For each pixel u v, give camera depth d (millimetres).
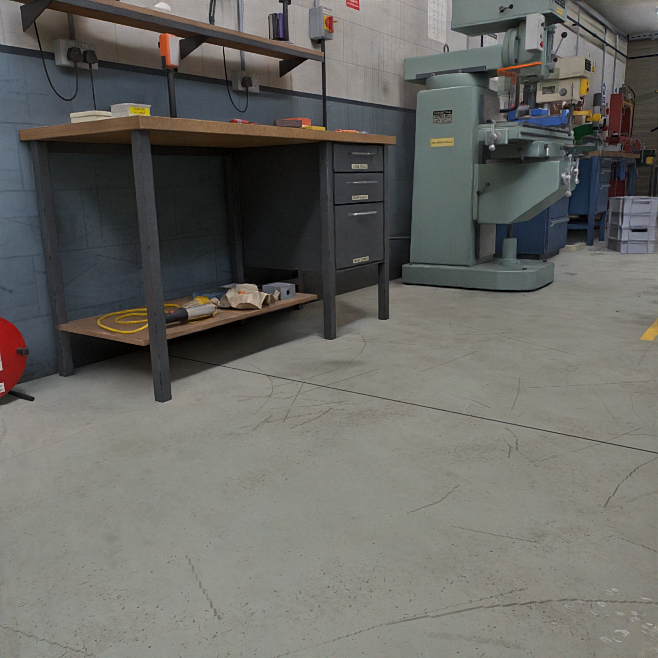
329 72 3573
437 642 958
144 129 1850
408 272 4169
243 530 1281
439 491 1420
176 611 1043
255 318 3281
